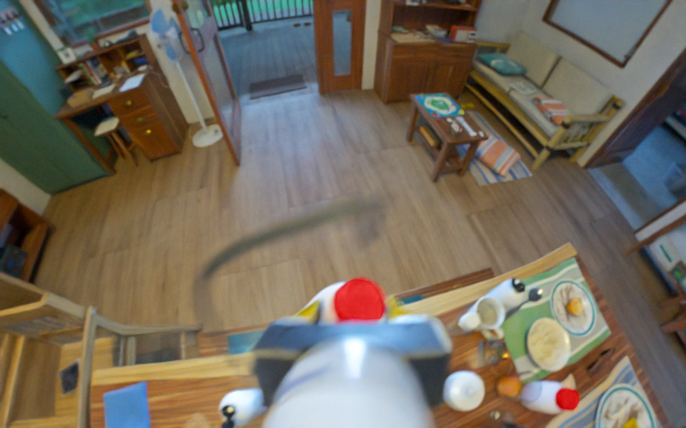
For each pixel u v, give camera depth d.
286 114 2.368
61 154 1.509
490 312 0.629
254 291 1.437
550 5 1.871
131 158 1.897
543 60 2.033
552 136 1.836
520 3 2.061
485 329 0.582
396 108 2.473
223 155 2.046
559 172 2.112
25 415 0.858
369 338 0.154
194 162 2.001
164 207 1.738
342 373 0.098
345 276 1.513
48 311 0.497
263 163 1.994
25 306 0.461
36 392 0.938
